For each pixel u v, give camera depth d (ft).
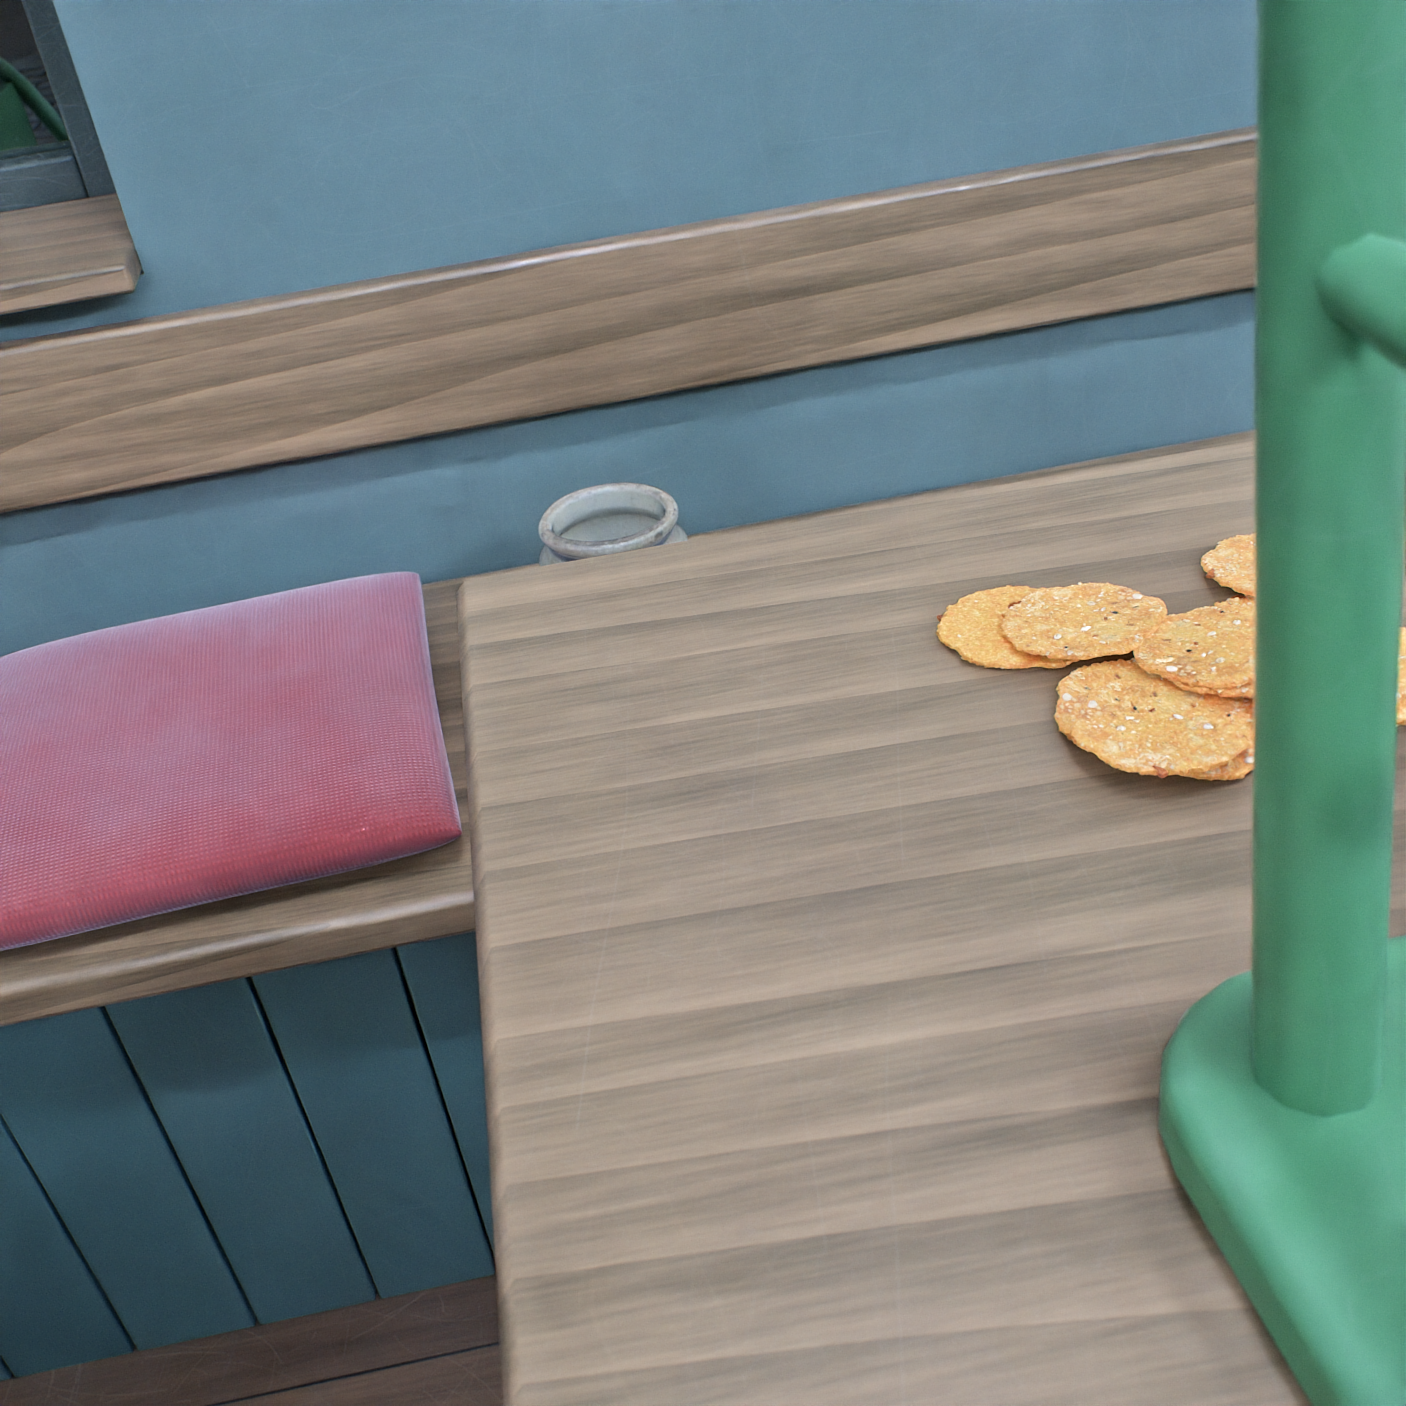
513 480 4.308
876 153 3.954
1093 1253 1.415
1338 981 1.301
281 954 3.339
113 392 3.904
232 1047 3.640
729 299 4.028
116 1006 3.511
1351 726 1.166
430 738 3.559
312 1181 3.950
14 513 4.126
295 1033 3.648
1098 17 3.851
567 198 3.891
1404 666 2.002
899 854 1.874
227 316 3.844
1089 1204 1.457
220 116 3.651
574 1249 1.483
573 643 2.330
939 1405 1.318
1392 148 0.945
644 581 2.449
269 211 3.792
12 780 3.552
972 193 3.973
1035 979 1.688
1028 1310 1.378
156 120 3.634
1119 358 4.399
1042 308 4.187
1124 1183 1.470
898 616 2.286
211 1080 3.690
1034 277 4.132
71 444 3.963
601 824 1.984
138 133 3.643
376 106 3.695
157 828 3.354
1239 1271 1.343
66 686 3.853
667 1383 1.362
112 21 3.501
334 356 3.944
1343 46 0.913
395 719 3.590
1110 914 1.753
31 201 4.160
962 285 4.111
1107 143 4.037
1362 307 0.945
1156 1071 1.571
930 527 2.480
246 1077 3.703
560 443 4.267
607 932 1.824
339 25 3.582
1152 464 2.558
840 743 2.060
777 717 2.123
